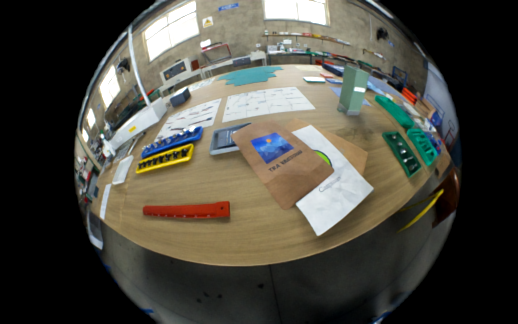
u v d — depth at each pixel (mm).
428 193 699
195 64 2046
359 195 226
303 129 383
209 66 1985
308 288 590
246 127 384
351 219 213
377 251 630
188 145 376
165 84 1909
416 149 294
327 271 657
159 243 194
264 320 403
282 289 613
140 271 474
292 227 224
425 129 389
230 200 268
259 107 489
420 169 235
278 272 712
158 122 590
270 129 392
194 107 591
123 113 1832
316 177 279
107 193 278
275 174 296
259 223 234
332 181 267
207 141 394
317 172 287
